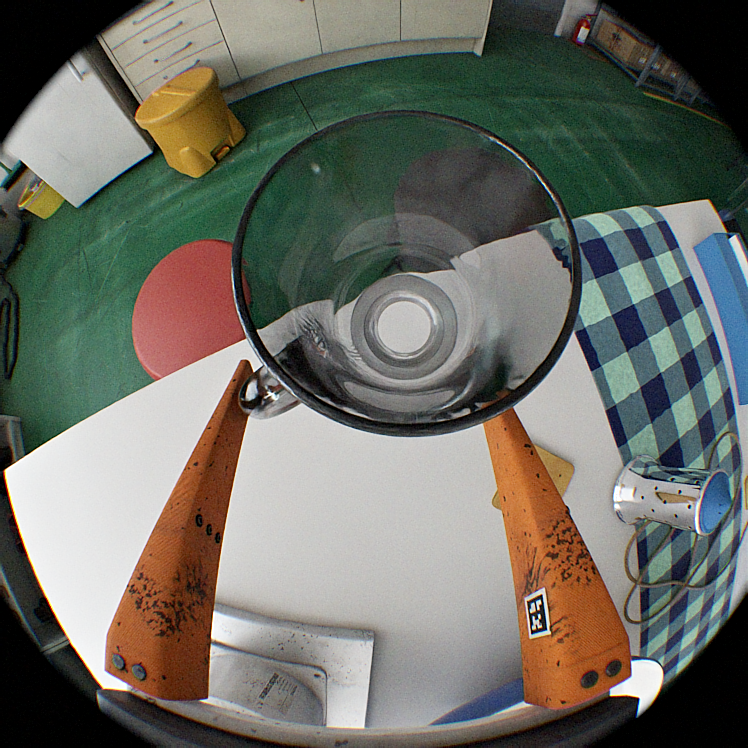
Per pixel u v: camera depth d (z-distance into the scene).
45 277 1.155
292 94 1.245
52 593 0.231
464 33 1.105
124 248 1.136
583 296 0.268
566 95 1.234
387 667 0.225
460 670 0.221
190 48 0.782
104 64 0.597
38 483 0.258
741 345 0.230
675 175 1.146
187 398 0.269
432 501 0.251
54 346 1.083
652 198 1.111
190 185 1.169
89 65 0.492
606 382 0.256
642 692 0.129
